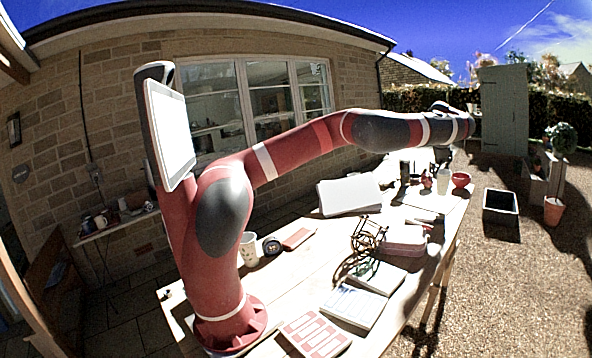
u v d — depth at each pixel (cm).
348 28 304.5
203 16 175.9
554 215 140.2
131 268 188.3
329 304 54.7
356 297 55.5
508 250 145.7
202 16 175.2
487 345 79.9
